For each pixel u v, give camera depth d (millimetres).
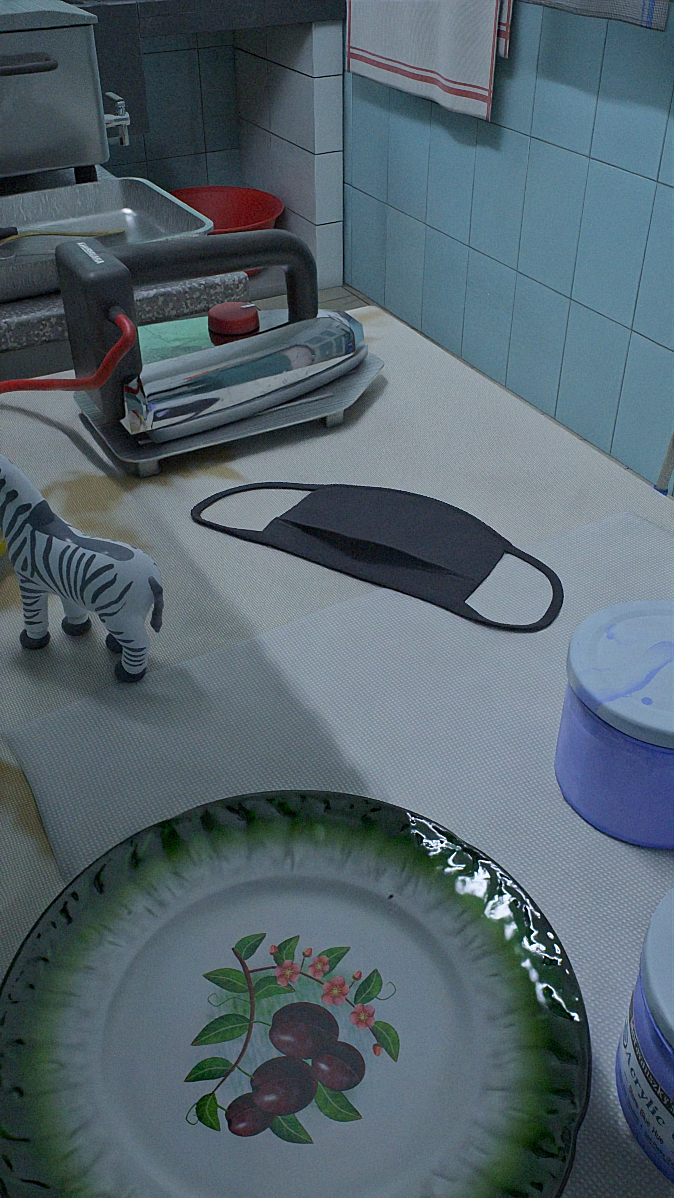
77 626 613
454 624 623
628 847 489
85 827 501
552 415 2542
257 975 427
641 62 1980
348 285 3268
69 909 440
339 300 3167
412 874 459
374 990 422
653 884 472
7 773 531
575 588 651
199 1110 383
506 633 616
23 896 470
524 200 2399
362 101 2885
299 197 3151
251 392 790
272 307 3127
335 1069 395
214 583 660
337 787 520
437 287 2825
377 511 718
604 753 470
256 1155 370
